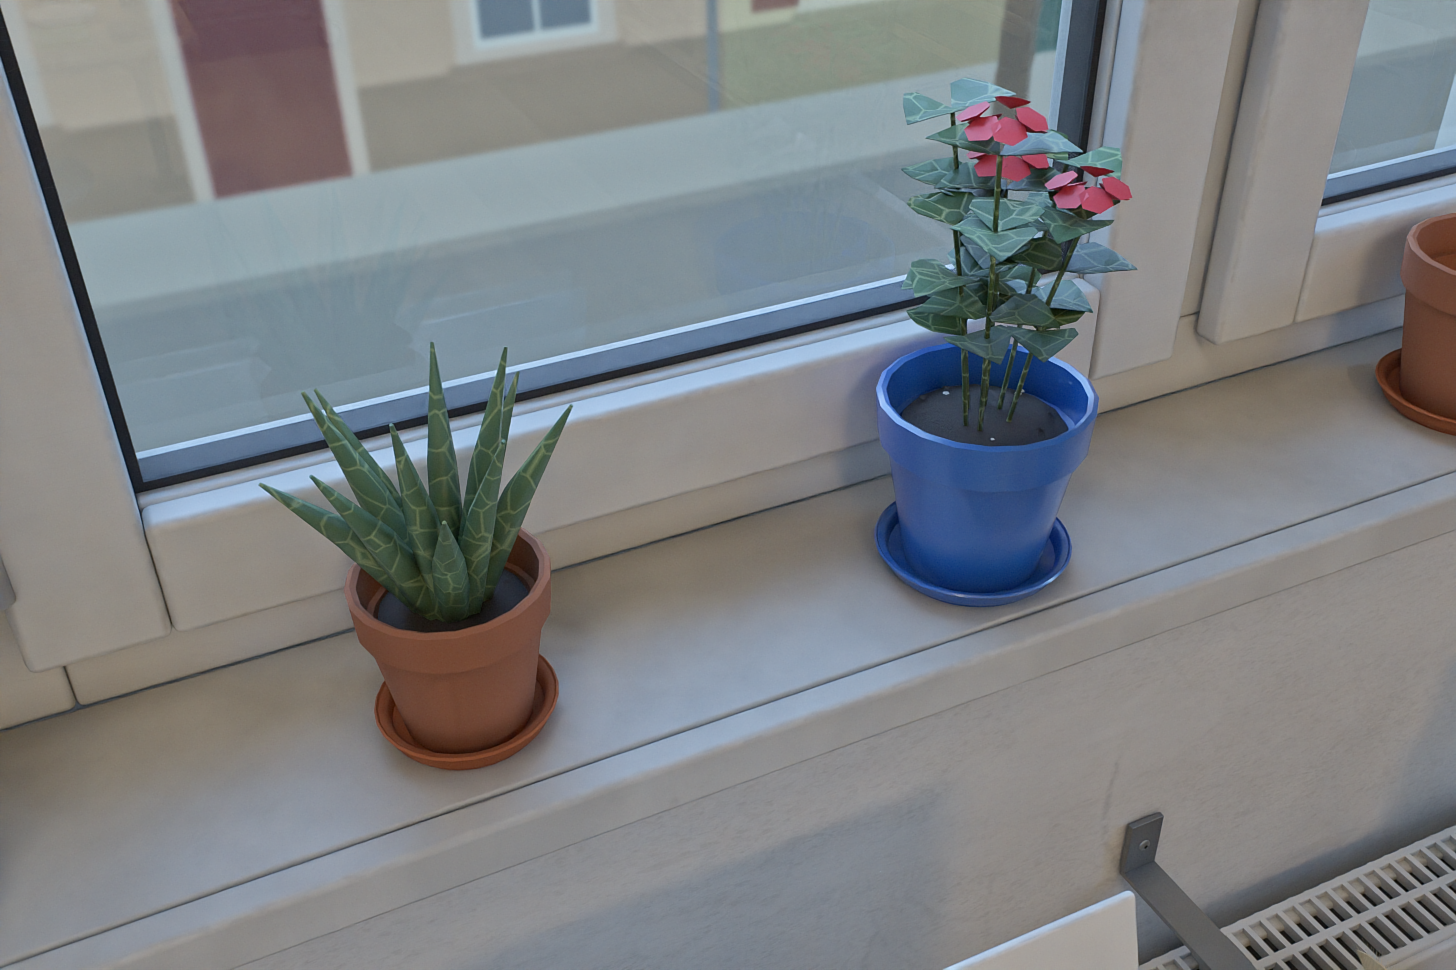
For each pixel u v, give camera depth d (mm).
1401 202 901
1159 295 832
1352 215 886
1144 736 846
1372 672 922
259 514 651
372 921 648
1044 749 809
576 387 727
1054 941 578
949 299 673
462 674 614
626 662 712
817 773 732
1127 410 903
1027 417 728
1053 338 676
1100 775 847
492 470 564
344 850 615
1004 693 767
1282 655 866
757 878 755
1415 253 845
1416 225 873
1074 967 586
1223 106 812
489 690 628
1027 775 814
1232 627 828
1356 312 955
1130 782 865
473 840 622
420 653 601
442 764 645
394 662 609
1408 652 928
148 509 644
